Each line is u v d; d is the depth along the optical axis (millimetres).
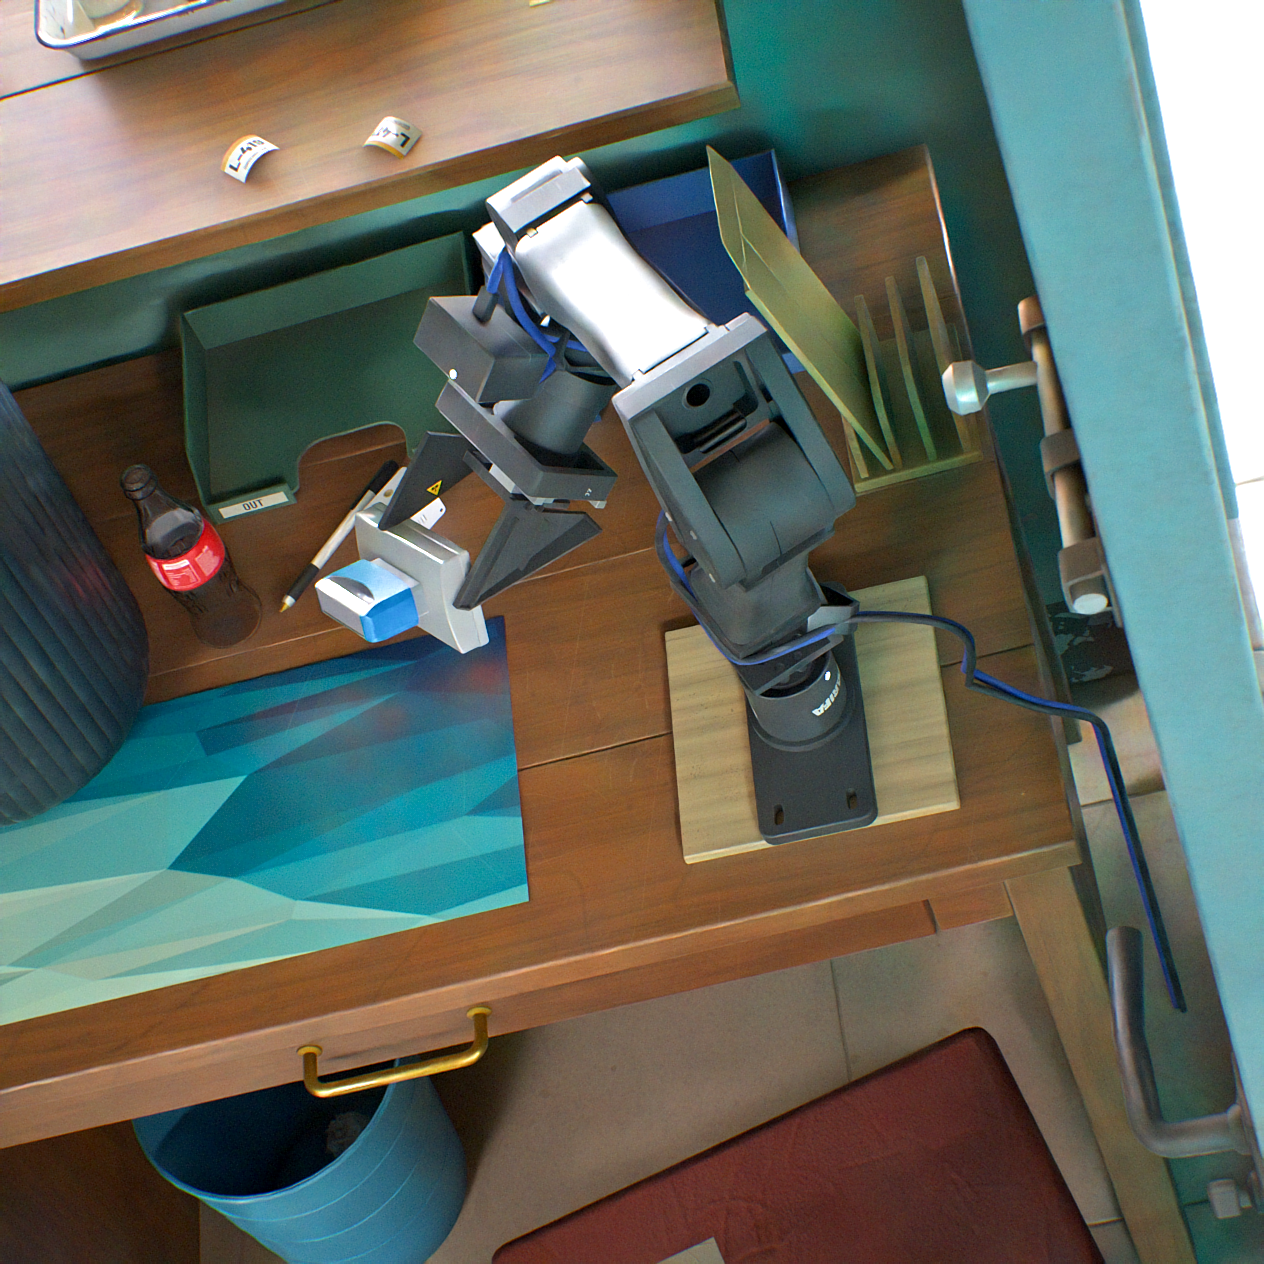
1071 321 886
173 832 2069
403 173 1980
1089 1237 2048
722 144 2240
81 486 2279
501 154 1972
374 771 2051
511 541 1841
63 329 2329
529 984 1945
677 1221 2132
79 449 2301
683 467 1587
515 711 2048
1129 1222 2375
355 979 1963
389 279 2266
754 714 1961
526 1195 2705
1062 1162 2580
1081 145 828
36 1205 2416
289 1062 2032
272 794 2064
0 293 2029
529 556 1855
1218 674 1038
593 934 1931
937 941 2734
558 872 1965
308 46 2074
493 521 2147
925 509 2047
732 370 1617
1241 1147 1448
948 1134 2112
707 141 2236
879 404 2016
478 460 1842
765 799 1930
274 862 2032
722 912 1914
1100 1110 2215
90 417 2317
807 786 1926
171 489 2251
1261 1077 1285
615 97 1963
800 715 1917
